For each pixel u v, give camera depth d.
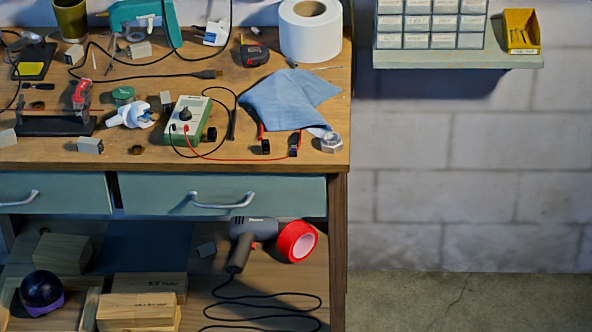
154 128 2.196
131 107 2.177
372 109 2.666
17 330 2.630
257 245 2.847
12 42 2.499
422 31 2.331
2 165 2.131
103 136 2.181
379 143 2.739
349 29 2.485
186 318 2.641
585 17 2.448
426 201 2.865
